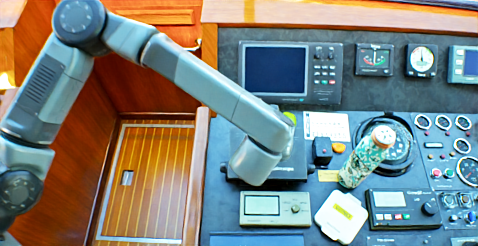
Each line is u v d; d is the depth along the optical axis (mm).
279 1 1073
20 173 565
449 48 1047
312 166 913
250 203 893
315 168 975
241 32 1050
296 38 1051
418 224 854
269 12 1047
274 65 1048
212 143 1020
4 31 1108
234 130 954
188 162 1985
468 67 1035
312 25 1028
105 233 1751
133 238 1738
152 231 1761
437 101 1077
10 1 1156
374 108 1083
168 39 603
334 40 1050
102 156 1888
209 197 927
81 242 1627
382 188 912
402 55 1055
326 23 1024
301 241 838
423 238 858
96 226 1771
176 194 1876
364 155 776
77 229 1589
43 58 572
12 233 1109
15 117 565
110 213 1812
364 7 1063
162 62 581
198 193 907
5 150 541
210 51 1041
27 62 1192
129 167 1965
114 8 1379
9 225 573
